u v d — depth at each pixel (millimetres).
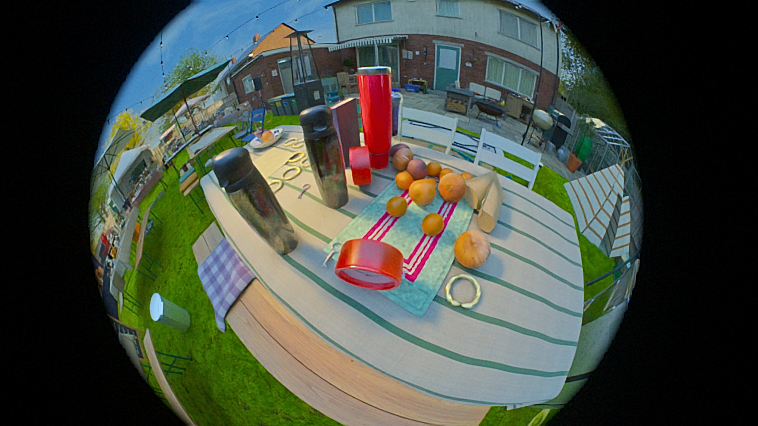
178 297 851
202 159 3165
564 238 302
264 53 3327
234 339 742
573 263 238
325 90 5975
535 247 312
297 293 302
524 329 195
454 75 4410
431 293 289
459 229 376
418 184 394
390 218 414
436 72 4698
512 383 119
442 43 3571
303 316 278
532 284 254
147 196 2977
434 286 297
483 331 223
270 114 4682
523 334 188
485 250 270
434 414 245
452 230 377
